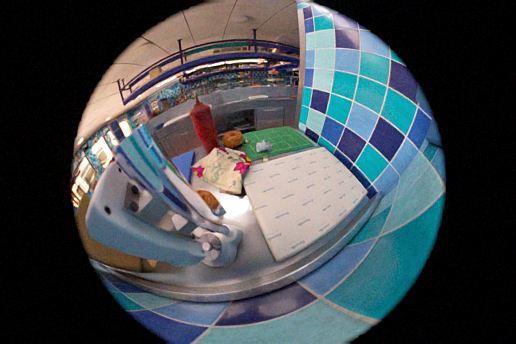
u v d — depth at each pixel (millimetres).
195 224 86
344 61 111
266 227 194
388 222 62
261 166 300
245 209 249
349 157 313
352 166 310
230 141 386
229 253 161
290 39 789
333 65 160
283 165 298
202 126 314
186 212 67
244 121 1692
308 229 183
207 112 293
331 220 188
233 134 420
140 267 97
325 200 220
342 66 134
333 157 321
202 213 84
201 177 317
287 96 1429
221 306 68
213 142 384
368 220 141
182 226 75
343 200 214
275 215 209
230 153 362
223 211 122
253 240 202
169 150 1202
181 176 60
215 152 329
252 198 236
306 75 301
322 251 138
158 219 52
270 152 382
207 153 408
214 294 88
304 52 204
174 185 52
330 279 63
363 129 211
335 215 193
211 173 323
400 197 66
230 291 96
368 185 252
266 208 220
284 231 186
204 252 92
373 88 96
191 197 69
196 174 328
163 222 59
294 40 802
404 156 90
